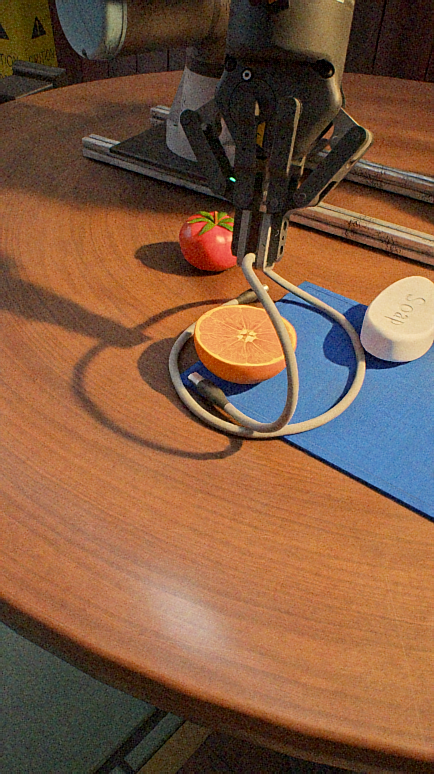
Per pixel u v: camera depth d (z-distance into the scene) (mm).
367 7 1614
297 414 466
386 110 977
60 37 2375
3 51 1659
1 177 732
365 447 445
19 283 575
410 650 341
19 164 760
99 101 935
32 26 1644
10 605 349
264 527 394
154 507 400
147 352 513
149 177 754
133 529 387
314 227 677
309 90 417
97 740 1019
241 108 428
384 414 471
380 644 342
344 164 419
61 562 368
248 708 314
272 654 335
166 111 853
